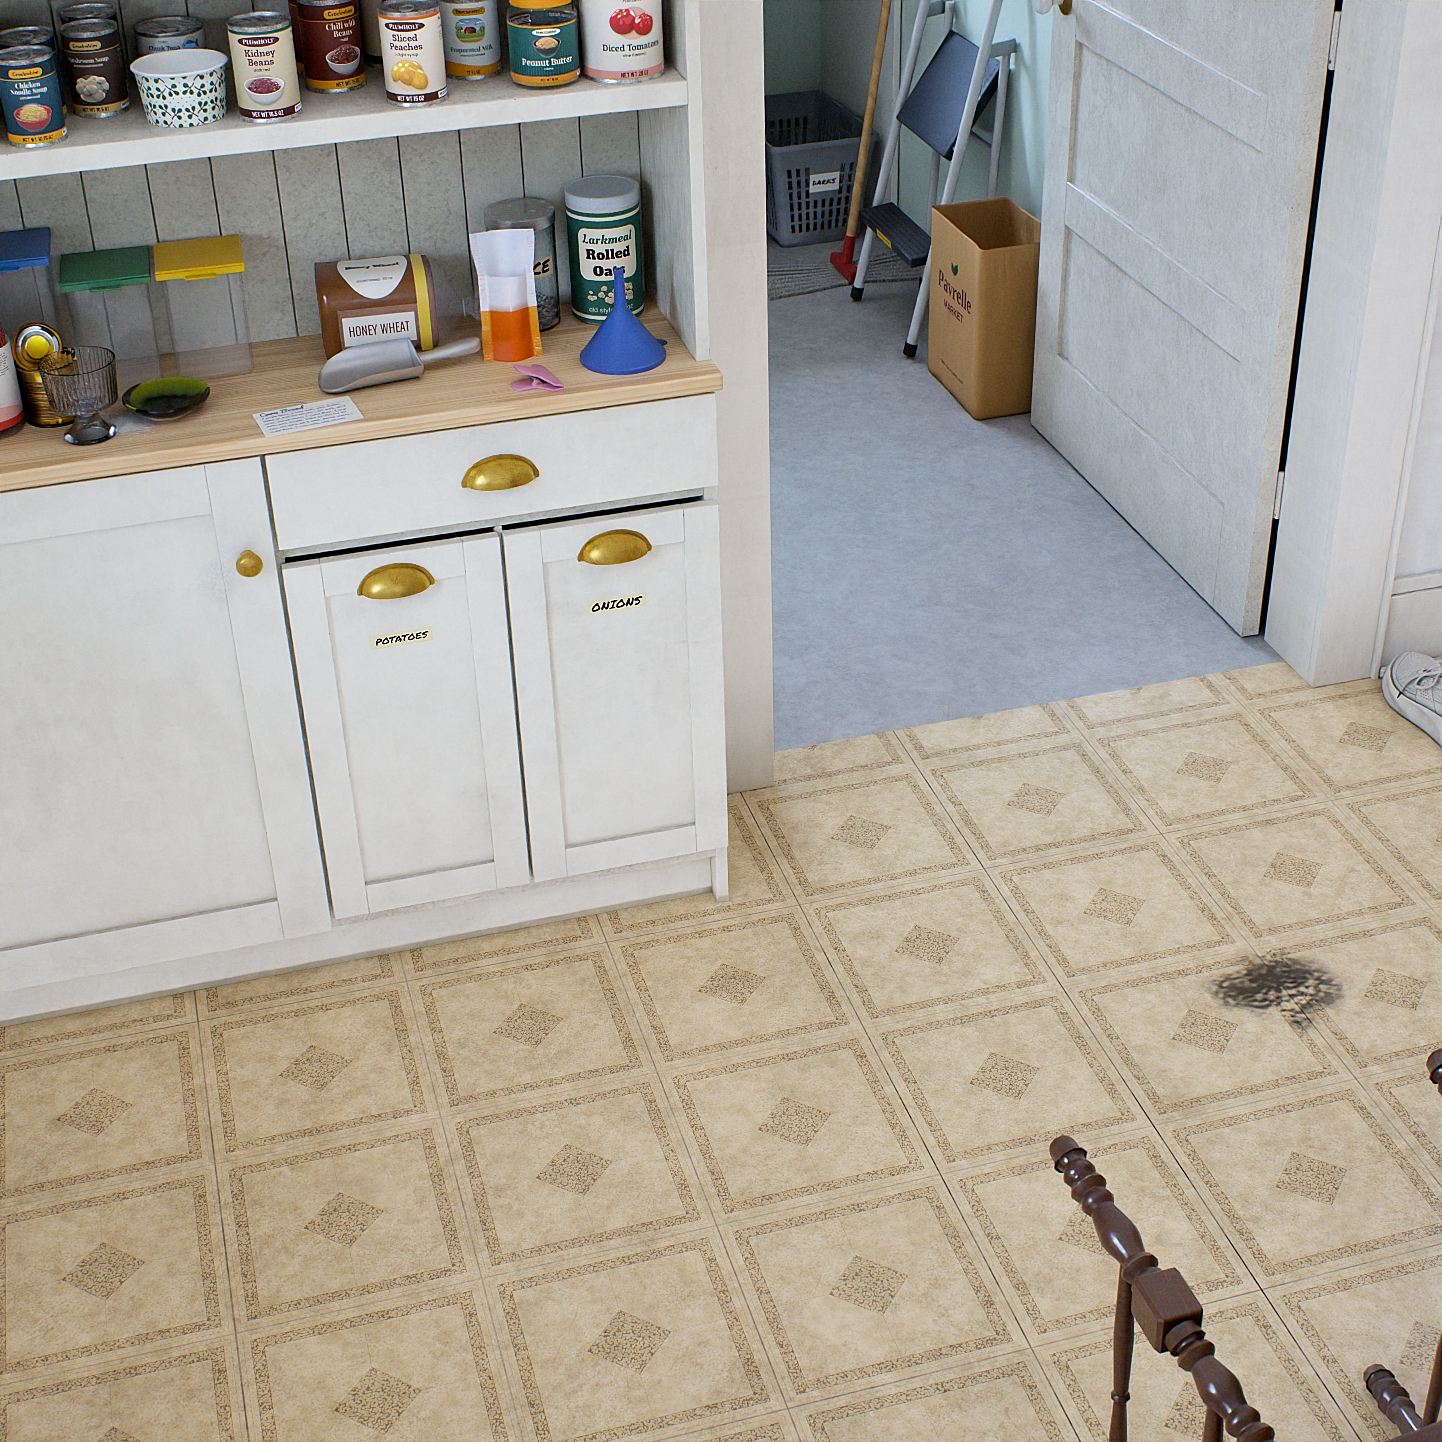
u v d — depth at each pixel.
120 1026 3.088
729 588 3.351
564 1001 3.113
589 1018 3.080
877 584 4.153
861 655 3.927
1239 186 3.676
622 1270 2.669
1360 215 3.381
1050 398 4.610
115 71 2.562
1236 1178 2.777
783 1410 2.478
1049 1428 2.447
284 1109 2.932
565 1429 2.463
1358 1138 2.833
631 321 2.818
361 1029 3.071
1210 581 4.016
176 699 2.854
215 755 2.914
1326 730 3.675
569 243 2.926
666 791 3.154
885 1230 2.715
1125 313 4.201
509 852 3.122
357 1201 2.780
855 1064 2.983
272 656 2.852
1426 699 3.652
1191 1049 2.991
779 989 3.125
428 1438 2.456
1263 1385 2.490
